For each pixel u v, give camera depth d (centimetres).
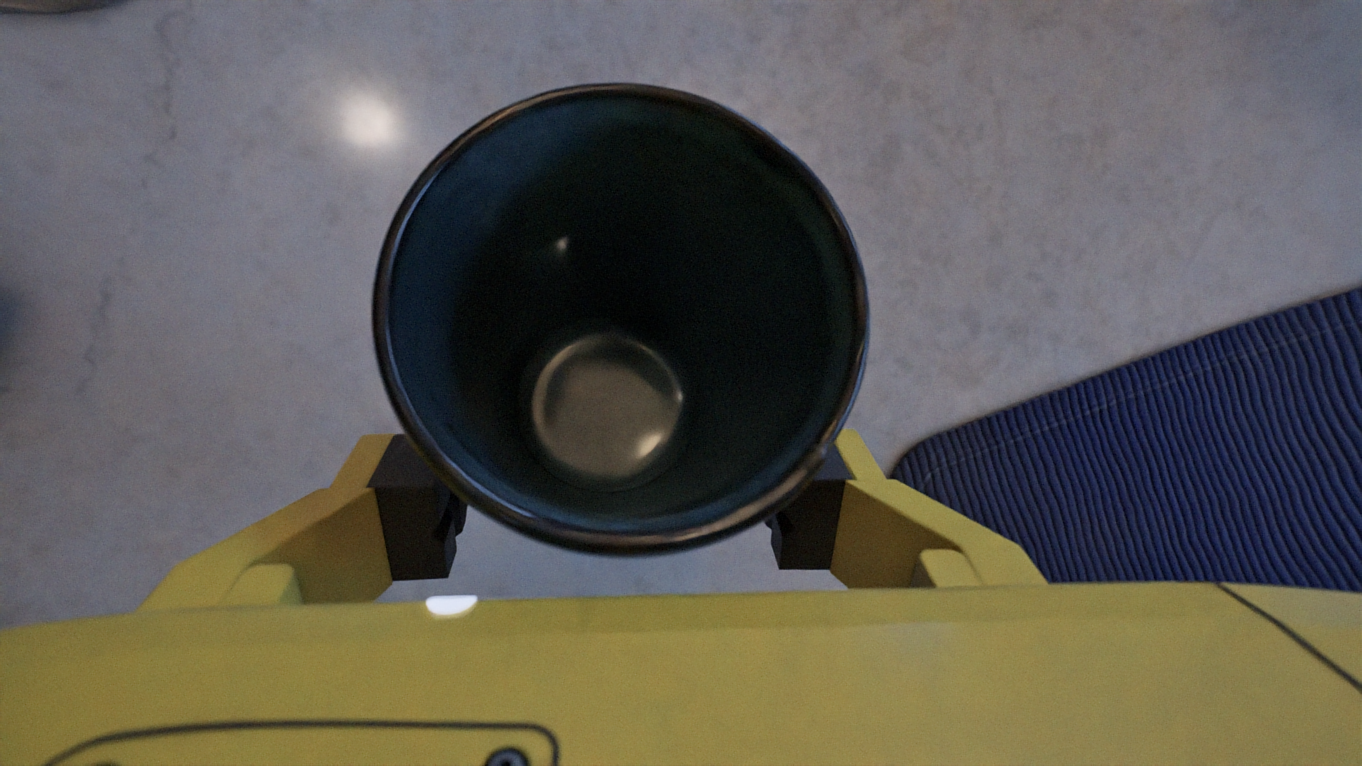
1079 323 22.4
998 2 21.8
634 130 9.4
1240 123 22.7
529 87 20.4
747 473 9.5
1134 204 22.4
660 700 5.9
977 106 21.8
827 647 6.4
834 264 9.0
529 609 6.8
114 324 19.5
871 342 21.7
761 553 21.5
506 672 6.1
